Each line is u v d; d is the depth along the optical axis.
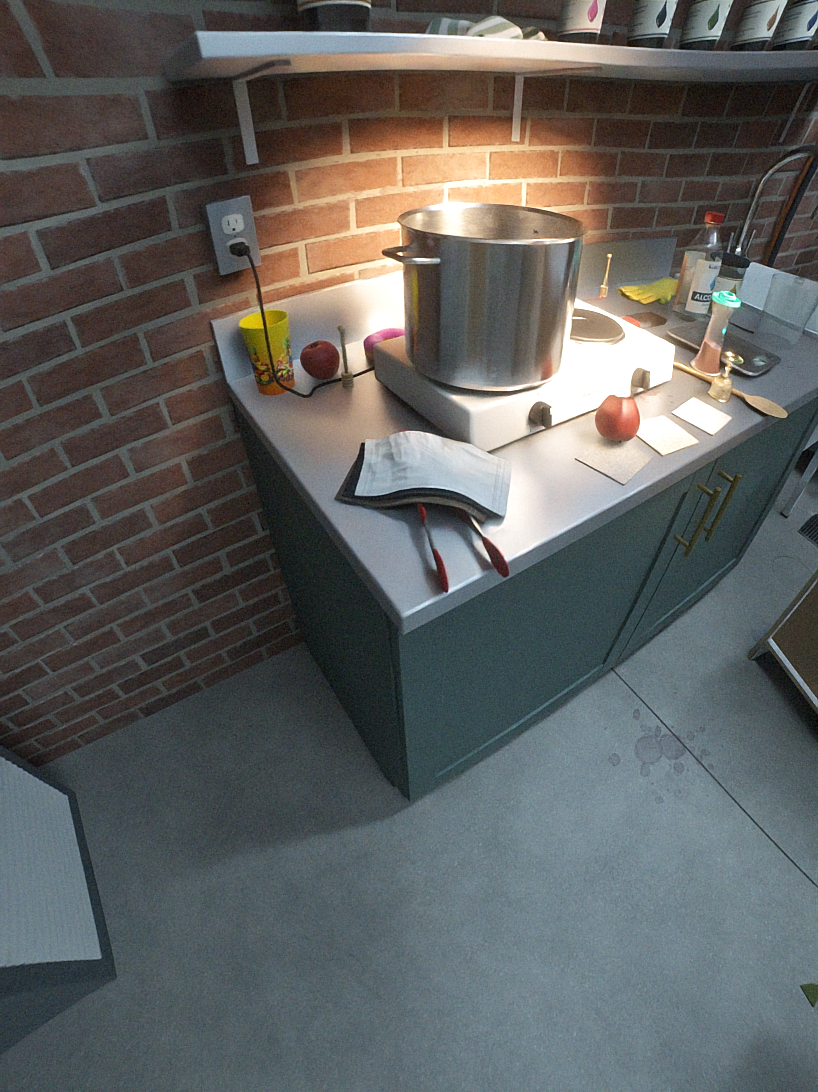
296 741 1.298
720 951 0.872
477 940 0.943
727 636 1.439
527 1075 0.764
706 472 0.798
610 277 1.186
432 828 1.131
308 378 0.862
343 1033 0.822
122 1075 0.782
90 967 0.823
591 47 0.578
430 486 0.587
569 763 1.220
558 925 0.950
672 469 0.660
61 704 1.130
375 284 0.895
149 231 0.643
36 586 0.907
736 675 1.343
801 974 0.837
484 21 0.571
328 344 0.816
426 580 0.544
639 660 1.411
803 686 1.172
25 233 0.556
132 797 1.180
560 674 1.073
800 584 1.555
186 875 1.048
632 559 0.866
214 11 0.514
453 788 1.198
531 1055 0.783
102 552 0.956
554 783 1.187
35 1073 0.790
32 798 0.948
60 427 0.756
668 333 0.954
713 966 0.856
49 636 0.994
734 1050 0.772
